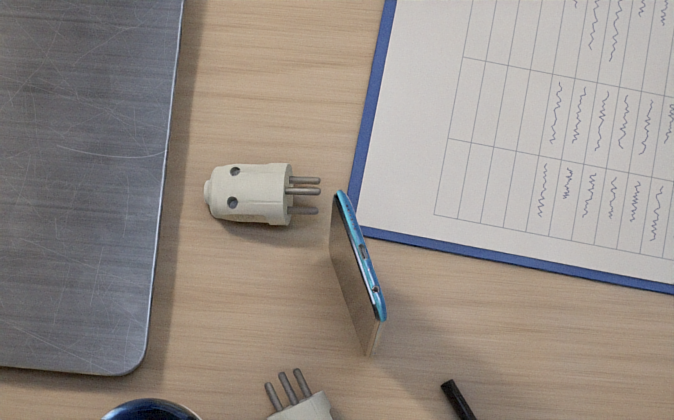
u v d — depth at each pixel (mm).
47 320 1088
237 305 1109
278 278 1113
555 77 1137
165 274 1113
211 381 1099
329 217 1121
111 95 1118
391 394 1099
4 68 1121
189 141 1131
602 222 1118
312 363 1102
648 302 1112
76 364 1083
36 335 1086
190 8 1149
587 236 1116
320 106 1136
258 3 1150
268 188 1088
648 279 1110
